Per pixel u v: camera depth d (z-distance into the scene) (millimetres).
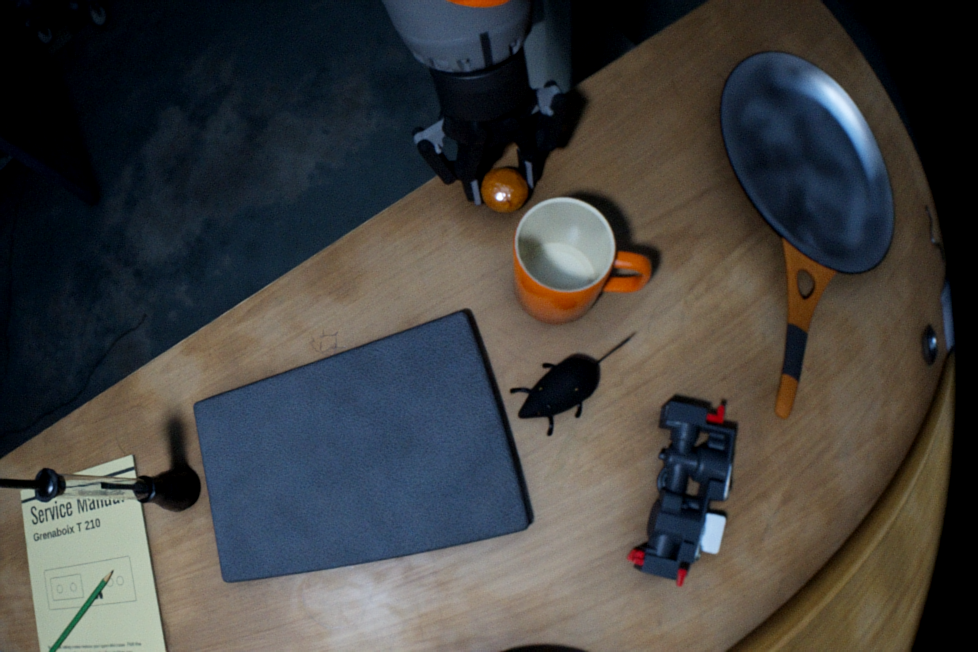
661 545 284
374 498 445
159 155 1803
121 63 2039
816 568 194
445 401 420
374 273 499
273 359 554
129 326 1746
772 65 227
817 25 170
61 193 2106
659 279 328
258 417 531
